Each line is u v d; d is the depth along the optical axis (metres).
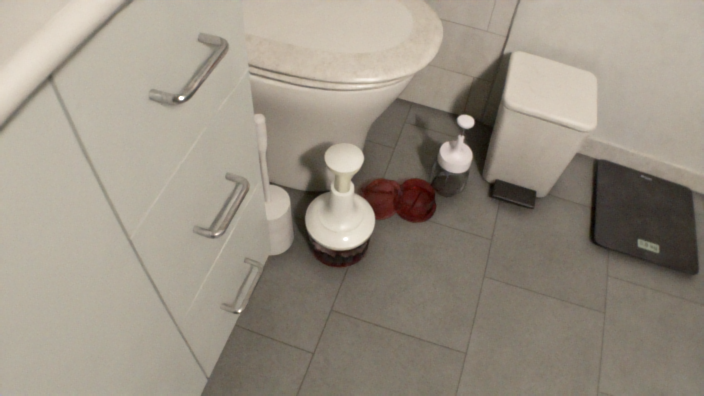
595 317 1.126
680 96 1.179
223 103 0.650
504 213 1.289
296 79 0.912
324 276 1.162
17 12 0.317
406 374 1.037
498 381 1.033
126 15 0.409
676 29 1.056
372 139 1.414
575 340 1.092
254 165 0.826
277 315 1.101
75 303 0.456
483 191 1.327
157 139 0.522
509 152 1.227
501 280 1.176
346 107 0.969
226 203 0.759
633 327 1.113
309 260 1.185
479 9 1.209
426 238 1.235
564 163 1.191
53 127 0.367
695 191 1.371
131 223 0.519
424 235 1.239
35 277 0.391
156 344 0.654
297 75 0.897
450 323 1.108
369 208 1.146
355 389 1.014
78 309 0.463
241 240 0.870
